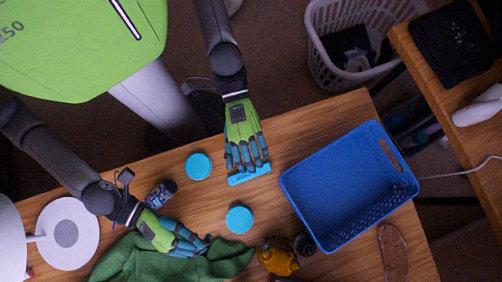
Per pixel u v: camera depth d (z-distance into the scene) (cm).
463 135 77.8
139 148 152.8
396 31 83.8
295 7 167.6
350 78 117.5
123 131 154.6
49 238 69.8
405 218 71.9
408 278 69.2
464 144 77.3
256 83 159.0
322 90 158.1
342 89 154.7
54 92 41.3
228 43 59.3
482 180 75.5
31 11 27.0
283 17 166.3
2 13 25.0
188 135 111.7
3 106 53.1
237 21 166.0
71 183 55.0
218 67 58.6
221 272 66.8
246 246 70.5
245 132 59.3
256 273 69.8
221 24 58.7
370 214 67.2
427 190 147.8
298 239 65.3
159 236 55.7
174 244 55.4
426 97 84.0
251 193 73.3
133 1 35.5
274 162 74.7
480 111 68.3
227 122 61.1
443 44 79.7
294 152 75.2
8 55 30.1
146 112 76.2
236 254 69.4
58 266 68.5
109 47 39.3
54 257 69.0
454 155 151.1
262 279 69.6
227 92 59.7
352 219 71.3
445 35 80.0
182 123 97.0
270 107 156.5
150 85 64.4
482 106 67.7
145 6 38.0
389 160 68.1
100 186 55.1
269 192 73.4
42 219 70.7
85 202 54.1
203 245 55.7
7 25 26.6
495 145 77.2
